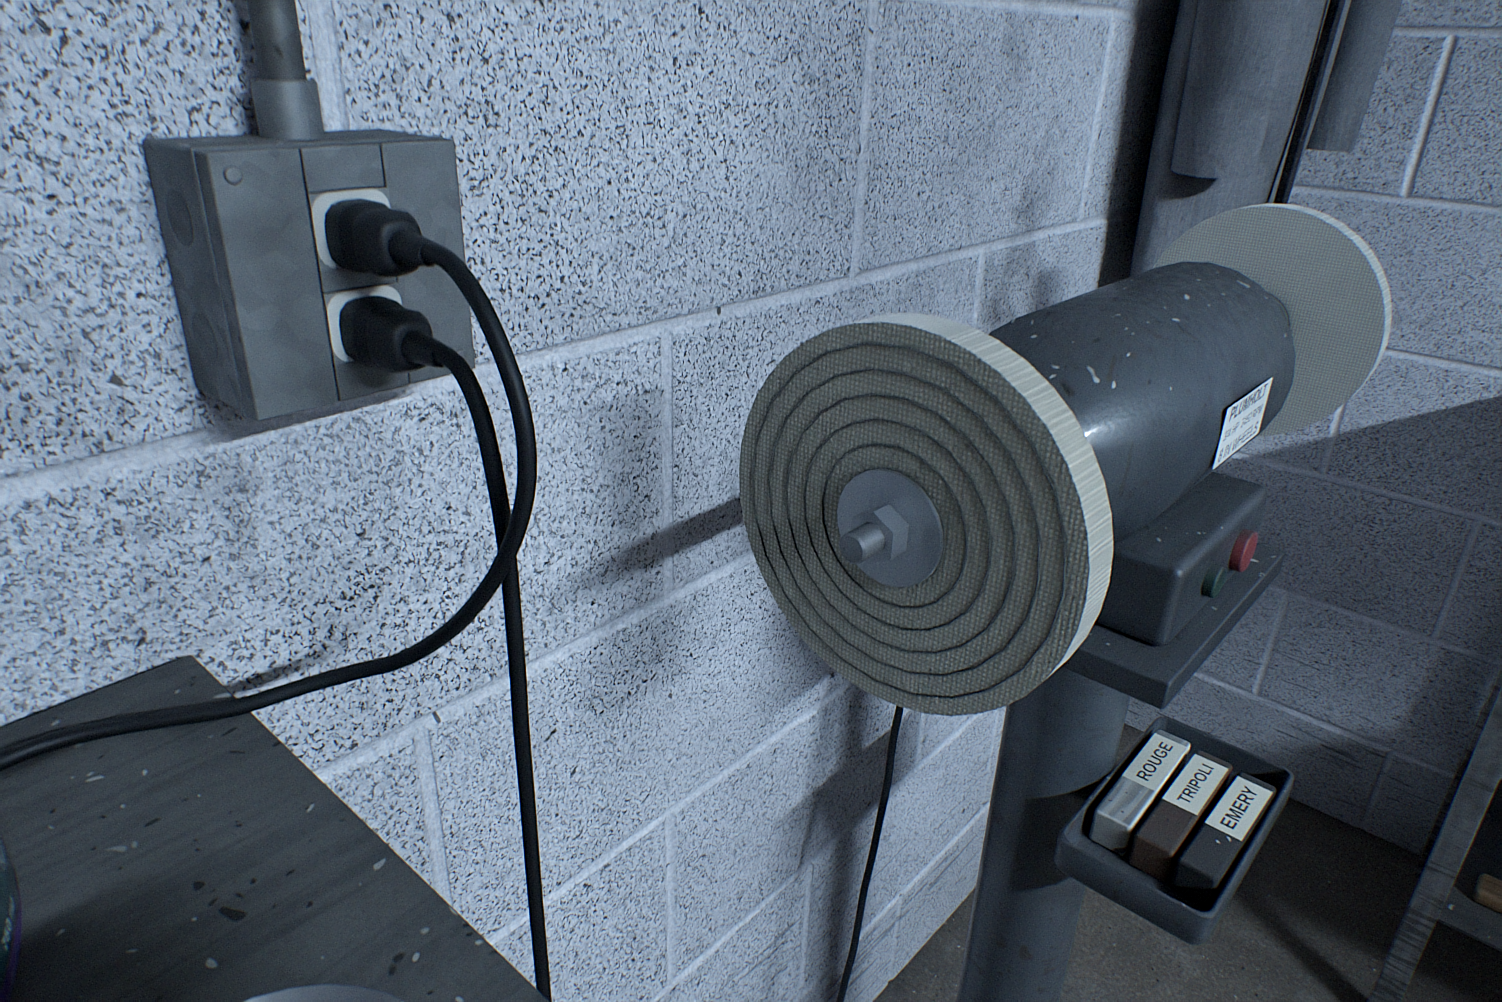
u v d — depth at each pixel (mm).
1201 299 639
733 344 689
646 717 742
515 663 410
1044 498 418
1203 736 819
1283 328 688
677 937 873
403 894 330
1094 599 428
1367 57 1206
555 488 604
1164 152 1021
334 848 347
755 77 625
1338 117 1235
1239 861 692
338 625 518
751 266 677
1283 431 865
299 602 497
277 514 475
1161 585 606
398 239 368
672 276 623
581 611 654
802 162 684
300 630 503
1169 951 1381
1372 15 1184
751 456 529
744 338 695
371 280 410
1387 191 1330
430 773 601
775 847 960
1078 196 1028
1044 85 905
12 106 353
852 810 1068
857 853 1112
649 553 688
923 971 1340
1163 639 618
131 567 432
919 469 457
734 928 953
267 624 488
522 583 607
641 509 668
